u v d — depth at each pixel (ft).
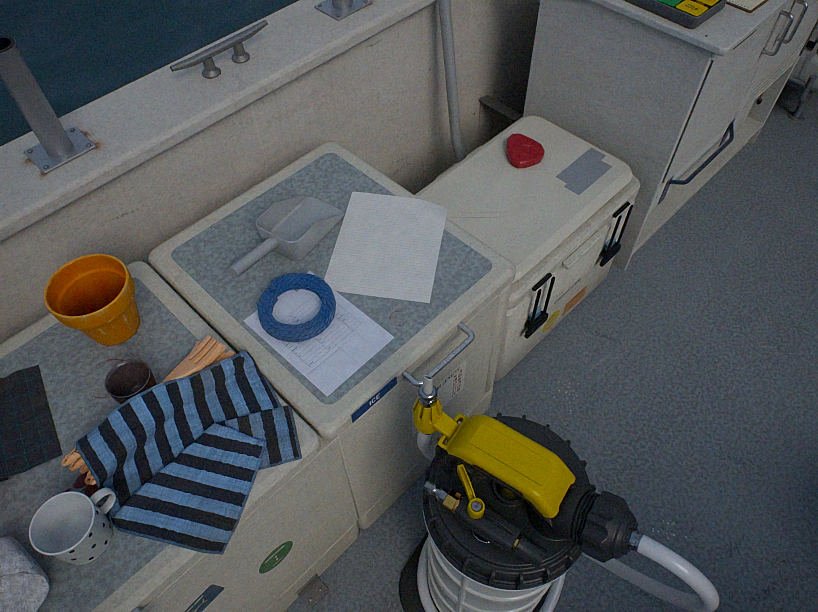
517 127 5.767
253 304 3.964
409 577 4.850
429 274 4.081
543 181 5.337
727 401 5.758
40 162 3.984
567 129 6.080
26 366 3.721
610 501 2.880
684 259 6.769
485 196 5.242
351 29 4.876
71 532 3.118
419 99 6.090
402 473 4.929
